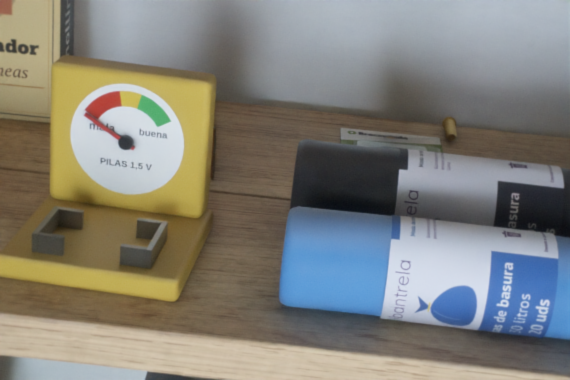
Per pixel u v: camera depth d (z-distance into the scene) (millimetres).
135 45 839
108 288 542
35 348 522
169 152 589
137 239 575
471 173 595
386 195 591
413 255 522
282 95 848
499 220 589
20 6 723
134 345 519
